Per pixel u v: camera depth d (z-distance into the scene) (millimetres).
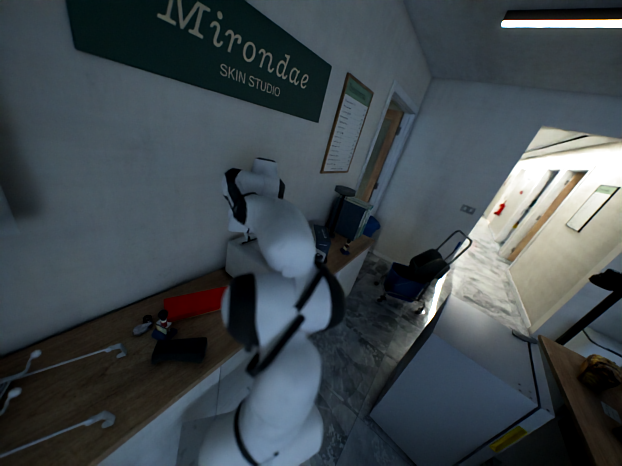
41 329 670
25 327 637
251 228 468
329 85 1202
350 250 1705
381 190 3103
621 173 2618
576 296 2279
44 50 455
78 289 699
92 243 673
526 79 1985
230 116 837
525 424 866
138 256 802
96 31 488
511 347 1081
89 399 581
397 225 3186
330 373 1607
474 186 2559
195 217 916
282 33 835
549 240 3326
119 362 672
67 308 699
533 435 1162
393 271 2379
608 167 2925
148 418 577
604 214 2512
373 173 3059
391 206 3173
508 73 1964
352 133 1625
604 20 1061
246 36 739
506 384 883
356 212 1779
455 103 2483
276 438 338
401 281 2311
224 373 852
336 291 376
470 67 2048
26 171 508
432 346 1052
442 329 1076
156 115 654
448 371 1025
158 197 764
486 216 8717
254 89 849
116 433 538
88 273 701
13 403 541
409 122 2705
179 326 821
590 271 2253
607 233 2315
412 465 1248
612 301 1468
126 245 753
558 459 1122
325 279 381
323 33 1007
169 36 587
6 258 546
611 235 2250
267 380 307
